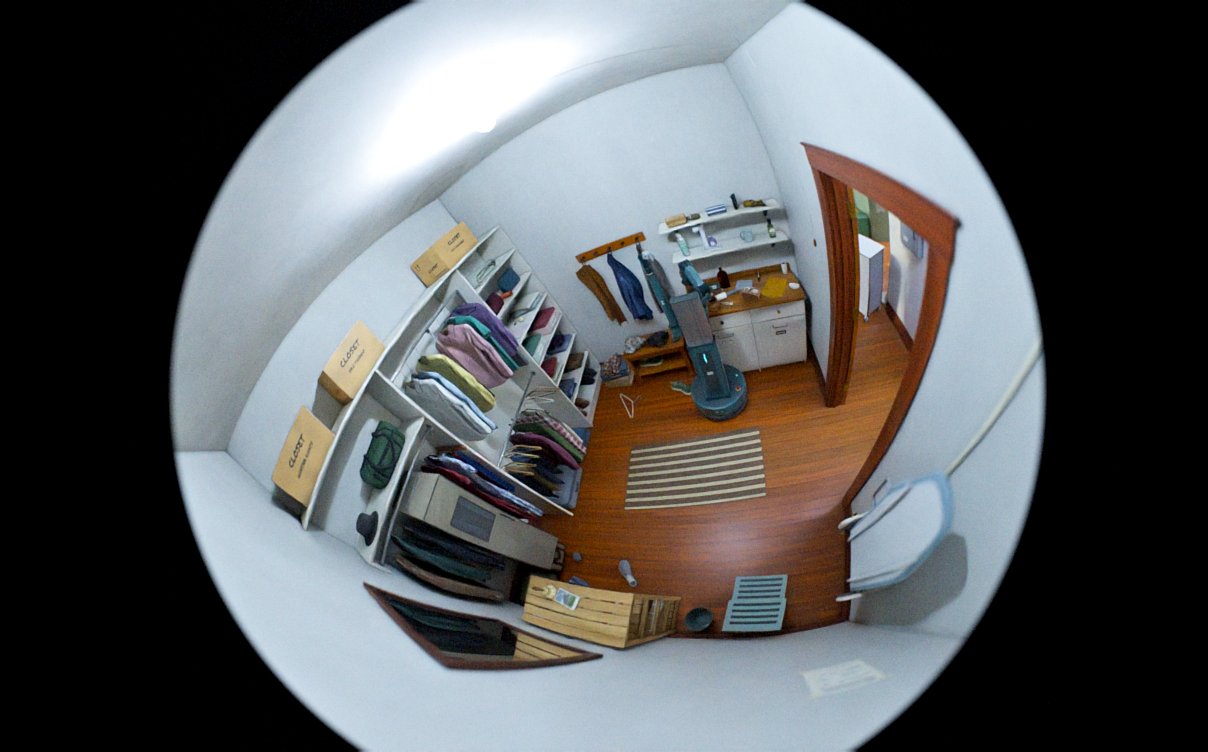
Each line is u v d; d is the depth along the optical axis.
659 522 2.399
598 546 2.492
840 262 1.230
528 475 2.427
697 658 0.913
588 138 1.733
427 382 1.637
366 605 0.493
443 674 0.336
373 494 1.455
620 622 1.155
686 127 1.530
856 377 2.196
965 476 0.299
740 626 1.229
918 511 0.385
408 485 1.613
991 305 0.160
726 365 2.788
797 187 1.334
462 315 2.165
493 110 0.807
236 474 0.427
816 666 0.443
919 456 0.622
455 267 1.990
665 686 0.550
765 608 1.234
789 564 1.646
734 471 2.364
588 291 3.000
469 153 1.368
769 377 2.743
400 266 1.888
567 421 3.443
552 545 2.228
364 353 1.327
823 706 0.180
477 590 1.525
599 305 3.122
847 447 1.917
